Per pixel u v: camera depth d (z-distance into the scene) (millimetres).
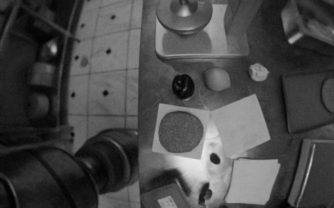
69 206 324
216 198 342
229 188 332
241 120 340
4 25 603
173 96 375
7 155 296
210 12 259
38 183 285
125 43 1368
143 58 393
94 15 1472
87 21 1486
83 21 1500
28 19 1097
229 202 327
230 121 346
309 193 236
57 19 1304
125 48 1365
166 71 380
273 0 325
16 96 1151
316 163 239
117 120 1348
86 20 1491
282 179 308
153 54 389
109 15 1428
